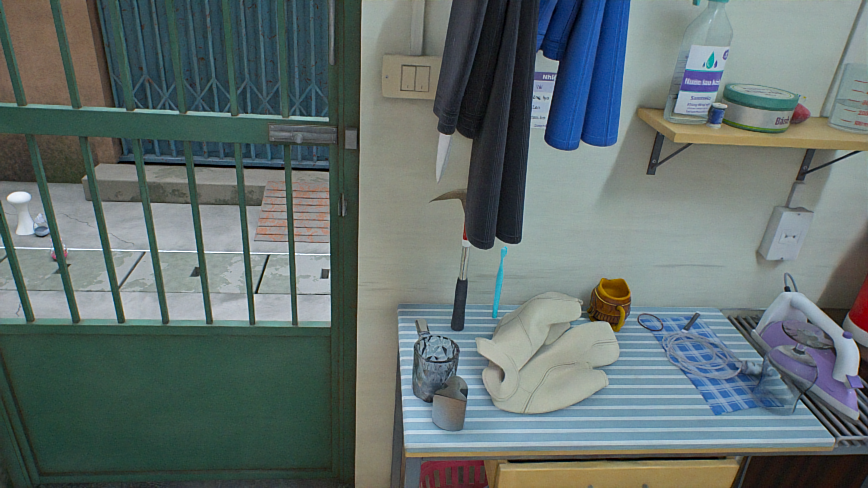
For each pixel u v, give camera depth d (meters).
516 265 1.372
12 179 3.774
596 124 0.920
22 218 3.167
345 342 1.648
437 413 1.018
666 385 1.176
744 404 1.139
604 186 1.296
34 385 1.654
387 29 1.107
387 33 1.110
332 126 1.365
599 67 0.880
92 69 3.510
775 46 1.184
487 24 0.826
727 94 1.132
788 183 1.332
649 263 1.400
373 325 1.416
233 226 3.448
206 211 3.598
